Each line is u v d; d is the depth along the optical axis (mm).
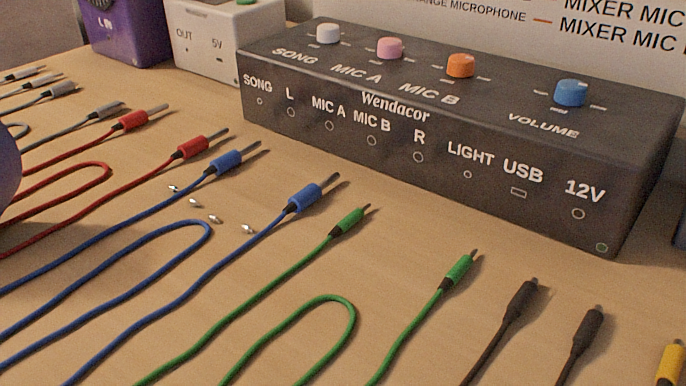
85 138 531
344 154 486
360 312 341
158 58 682
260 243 397
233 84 619
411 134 429
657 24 426
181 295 350
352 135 469
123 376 304
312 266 376
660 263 373
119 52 681
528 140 370
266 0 609
